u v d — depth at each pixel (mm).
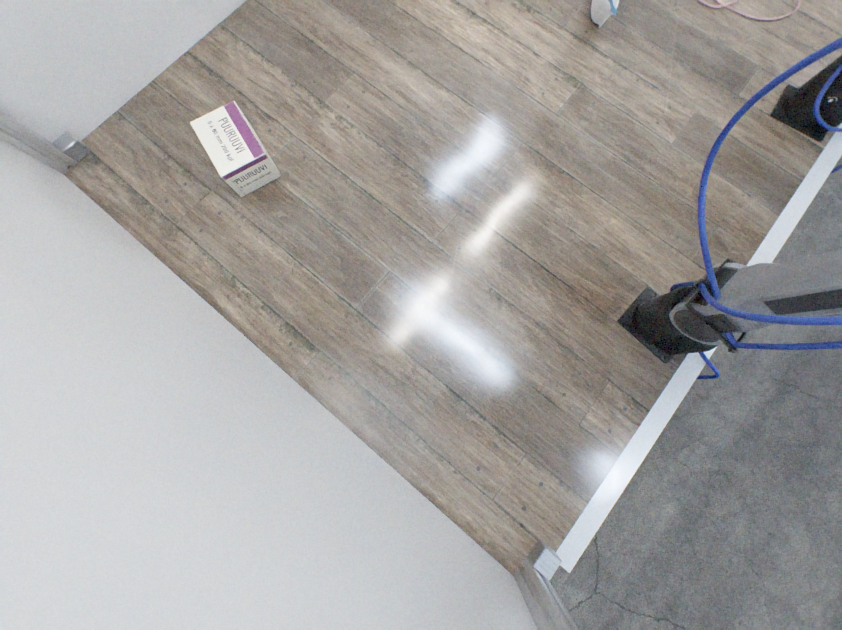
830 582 1233
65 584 111
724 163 596
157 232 560
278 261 553
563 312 541
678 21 654
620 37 646
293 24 644
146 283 412
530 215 573
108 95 581
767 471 1304
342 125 603
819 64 638
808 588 1228
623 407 513
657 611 1210
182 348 329
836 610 1216
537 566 446
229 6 638
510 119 609
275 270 550
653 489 1288
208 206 570
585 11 657
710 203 580
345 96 615
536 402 513
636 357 528
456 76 625
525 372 522
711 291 401
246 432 279
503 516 482
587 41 643
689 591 1223
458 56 634
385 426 505
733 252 563
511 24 649
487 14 653
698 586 1226
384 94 616
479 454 498
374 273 550
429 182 583
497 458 497
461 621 269
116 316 289
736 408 1349
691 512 1274
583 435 505
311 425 403
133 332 286
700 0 661
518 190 582
